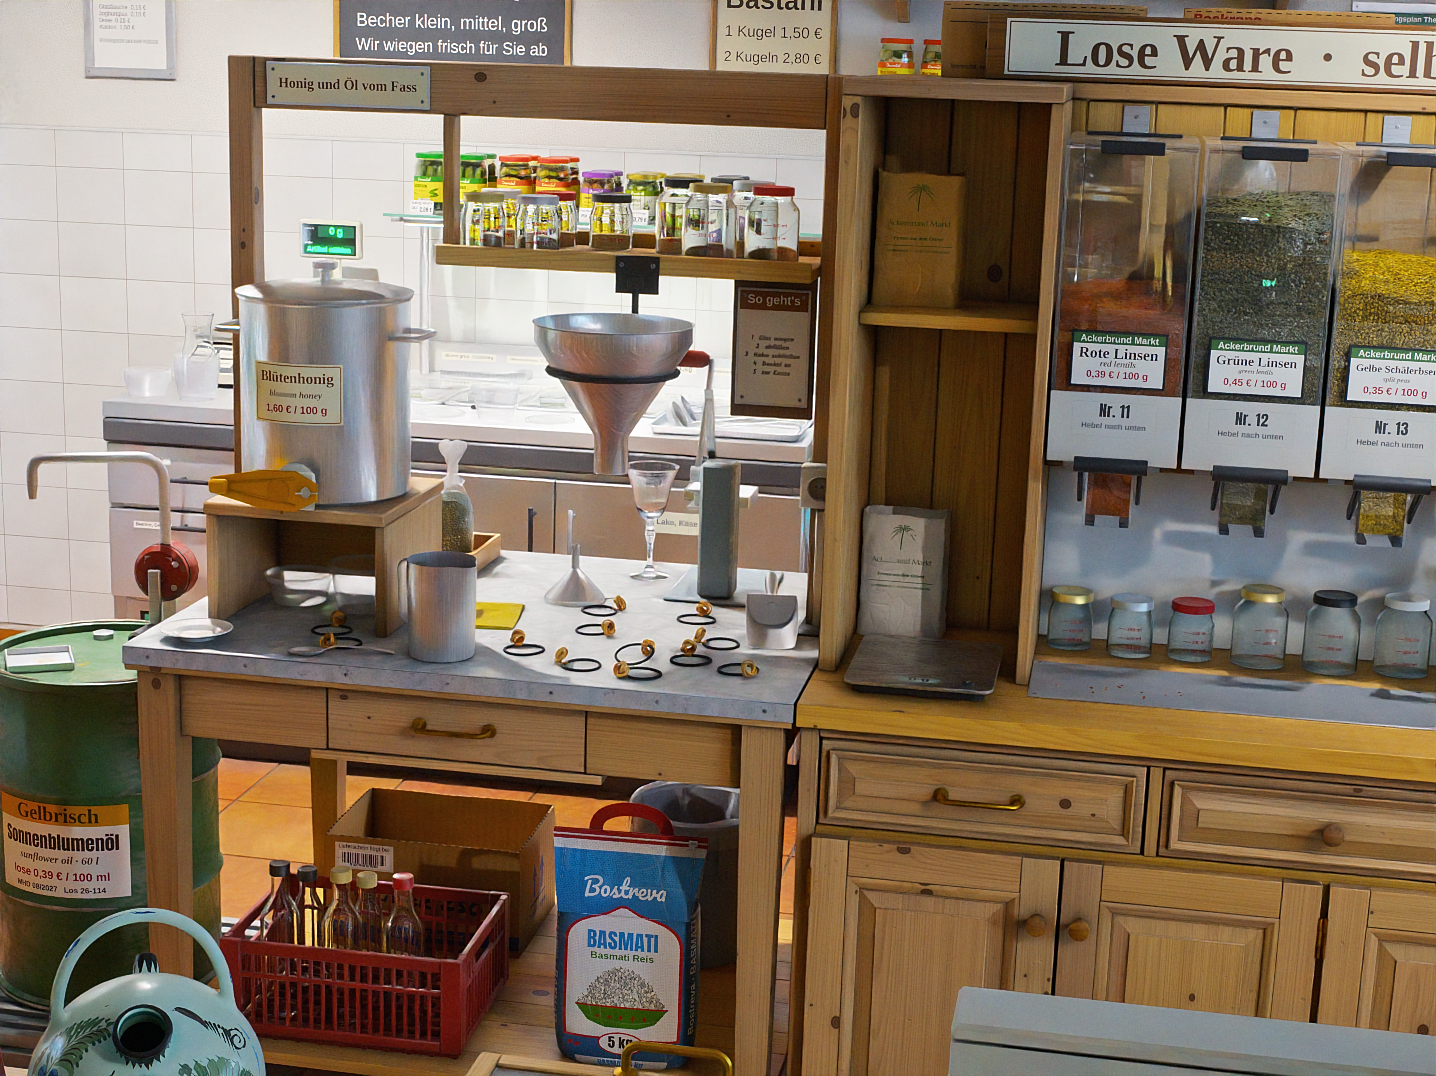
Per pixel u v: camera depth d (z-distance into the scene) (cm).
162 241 594.7
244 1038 185.4
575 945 341.5
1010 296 346.1
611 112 345.4
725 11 552.4
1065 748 309.0
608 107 345.3
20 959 375.4
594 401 323.2
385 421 343.0
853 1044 325.9
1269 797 307.2
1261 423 313.1
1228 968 311.5
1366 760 301.2
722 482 364.7
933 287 334.6
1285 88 331.4
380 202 580.6
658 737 324.2
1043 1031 132.1
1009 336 347.5
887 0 544.6
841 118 314.1
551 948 389.6
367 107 352.8
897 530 348.0
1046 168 340.8
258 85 355.4
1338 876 307.7
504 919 367.8
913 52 546.1
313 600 363.3
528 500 509.2
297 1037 349.2
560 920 342.3
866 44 547.9
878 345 351.8
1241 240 309.0
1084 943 314.8
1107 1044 131.2
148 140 589.2
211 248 592.4
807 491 347.3
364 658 330.9
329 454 339.1
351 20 571.3
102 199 595.4
